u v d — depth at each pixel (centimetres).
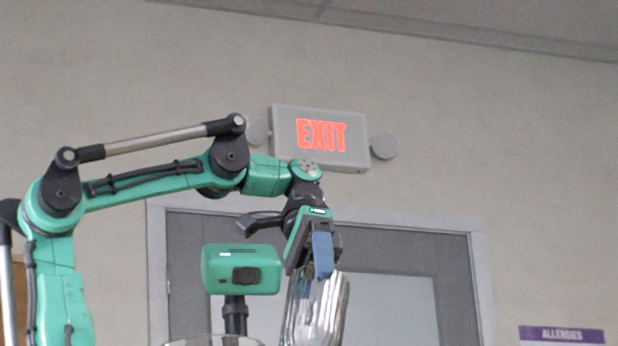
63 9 400.8
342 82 425.6
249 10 421.3
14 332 143.2
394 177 418.3
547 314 418.0
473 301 410.7
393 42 438.9
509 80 449.6
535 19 437.9
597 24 443.4
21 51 390.4
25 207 143.3
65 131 385.2
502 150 437.0
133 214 382.4
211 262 165.9
